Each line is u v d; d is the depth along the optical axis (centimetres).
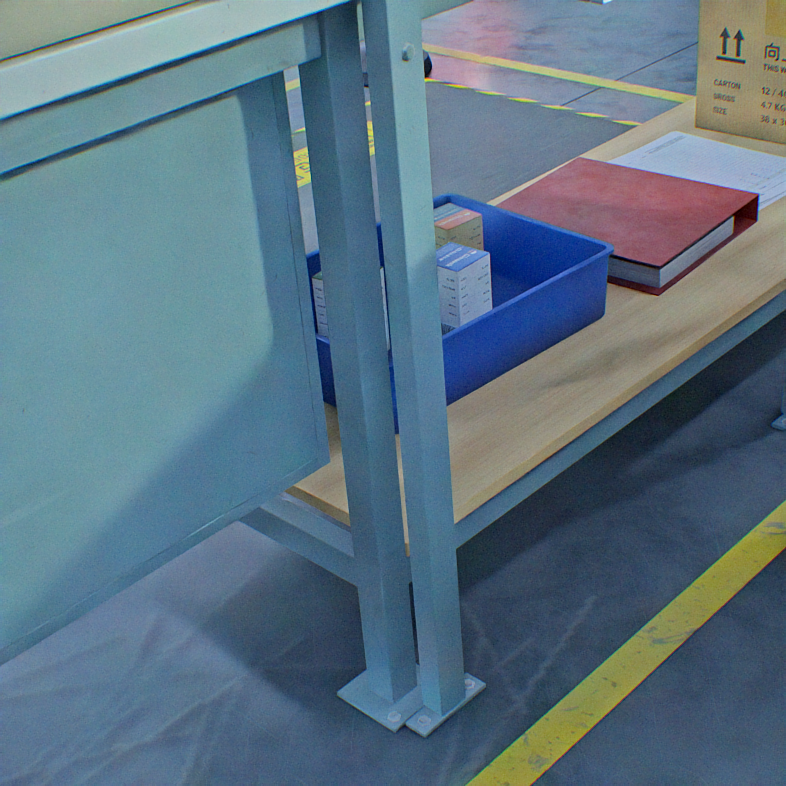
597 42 353.0
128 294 110.4
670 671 148.9
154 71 99.5
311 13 103.7
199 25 96.3
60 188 102.6
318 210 120.1
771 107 225.1
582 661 151.3
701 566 164.1
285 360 126.1
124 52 92.4
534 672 150.4
